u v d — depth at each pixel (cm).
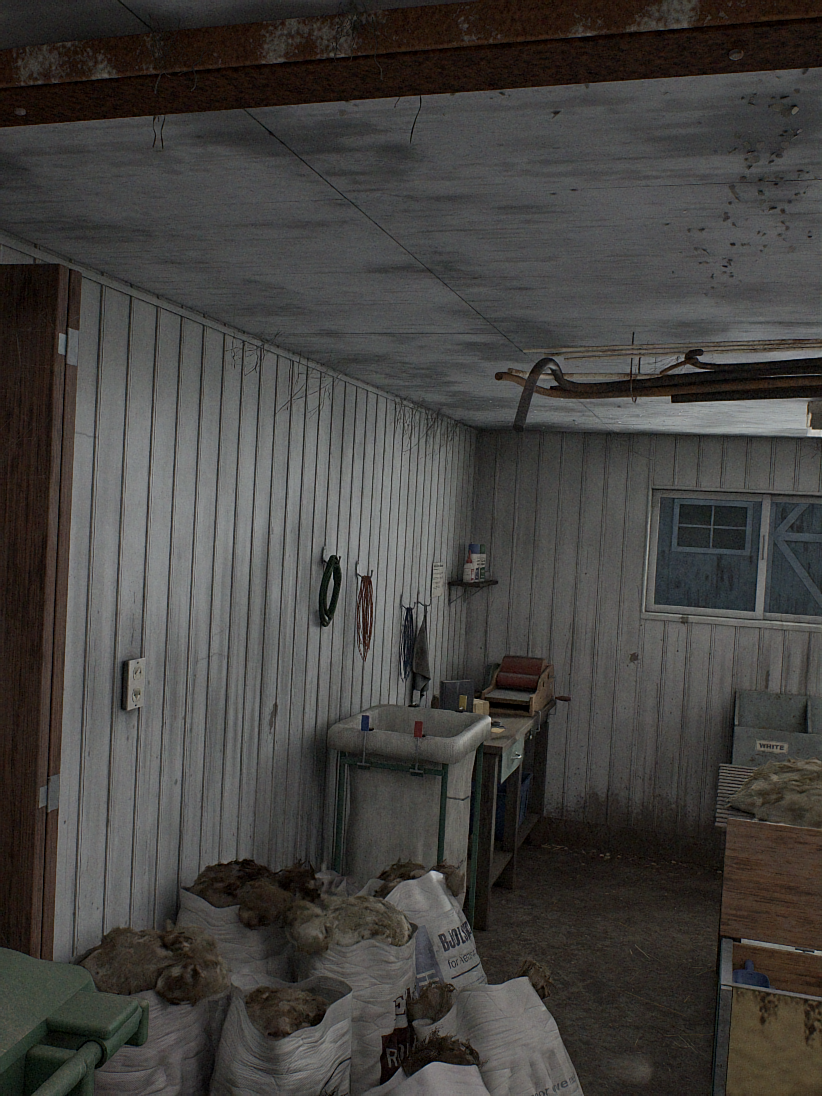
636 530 559.8
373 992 259.5
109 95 122.3
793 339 252.1
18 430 187.3
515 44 104.5
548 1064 249.8
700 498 559.8
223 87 118.4
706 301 235.1
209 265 226.1
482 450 584.5
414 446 475.4
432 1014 263.9
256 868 281.8
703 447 548.7
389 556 450.7
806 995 258.6
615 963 418.7
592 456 566.2
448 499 536.7
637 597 560.1
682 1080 330.9
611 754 565.0
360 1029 258.6
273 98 120.8
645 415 470.2
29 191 178.3
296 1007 230.5
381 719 408.6
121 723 258.0
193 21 113.0
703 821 551.4
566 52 105.0
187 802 292.5
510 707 535.8
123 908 263.9
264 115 138.9
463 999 252.3
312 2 107.3
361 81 114.8
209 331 288.2
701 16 98.5
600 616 566.2
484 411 489.4
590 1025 364.9
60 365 187.0
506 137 142.0
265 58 112.0
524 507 577.8
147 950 232.0
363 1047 258.1
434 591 519.2
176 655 281.8
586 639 568.6
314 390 361.1
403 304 256.4
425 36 106.7
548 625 574.8
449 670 559.7
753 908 292.6
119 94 121.9
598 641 566.6
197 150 153.7
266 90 118.6
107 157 158.7
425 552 502.7
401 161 153.8
